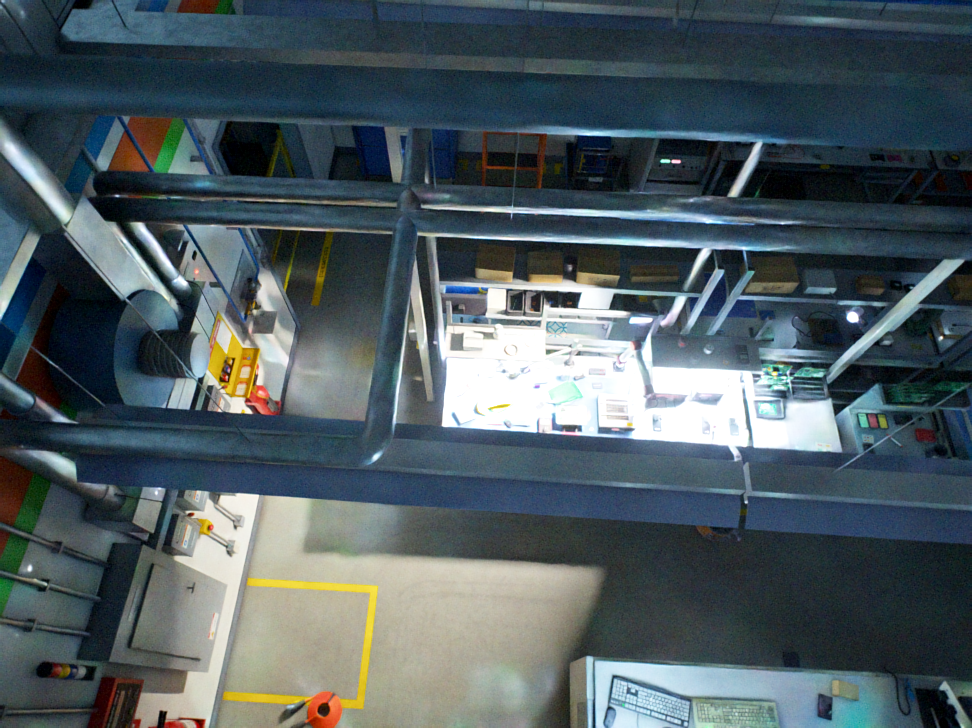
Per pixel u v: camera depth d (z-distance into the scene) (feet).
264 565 16.037
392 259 7.964
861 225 8.429
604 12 11.812
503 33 8.338
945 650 15.163
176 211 8.322
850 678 12.085
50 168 7.475
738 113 3.184
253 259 14.723
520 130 3.333
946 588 15.821
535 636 15.288
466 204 8.501
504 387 15.073
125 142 9.909
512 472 7.544
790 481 7.523
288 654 15.088
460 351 14.053
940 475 7.562
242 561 15.623
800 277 13.728
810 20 11.619
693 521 7.617
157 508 9.890
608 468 7.570
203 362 9.173
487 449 7.676
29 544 8.246
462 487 7.659
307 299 19.756
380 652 15.115
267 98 3.243
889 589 15.808
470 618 15.472
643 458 7.629
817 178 22.156
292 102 3.252
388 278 7.853
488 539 16.355
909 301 12.505
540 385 15.120
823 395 14.978
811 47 8.229
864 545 16.308
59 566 8.855
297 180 8.543
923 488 7.487
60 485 8.153
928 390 13.255
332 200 8.563
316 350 18.917
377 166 20.634
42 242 7.465
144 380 8.975
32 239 7.128
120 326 8.333
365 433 6.876
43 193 6.980
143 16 8.485
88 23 8.415
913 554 16.206
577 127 3.280
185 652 11.635
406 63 8.273
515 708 14.578
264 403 15.436
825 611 15.566
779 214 8.373
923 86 8.150
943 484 7.510
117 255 8.356
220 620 14.465
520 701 14.644
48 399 8.466
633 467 7.576
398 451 7.661
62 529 8.881
